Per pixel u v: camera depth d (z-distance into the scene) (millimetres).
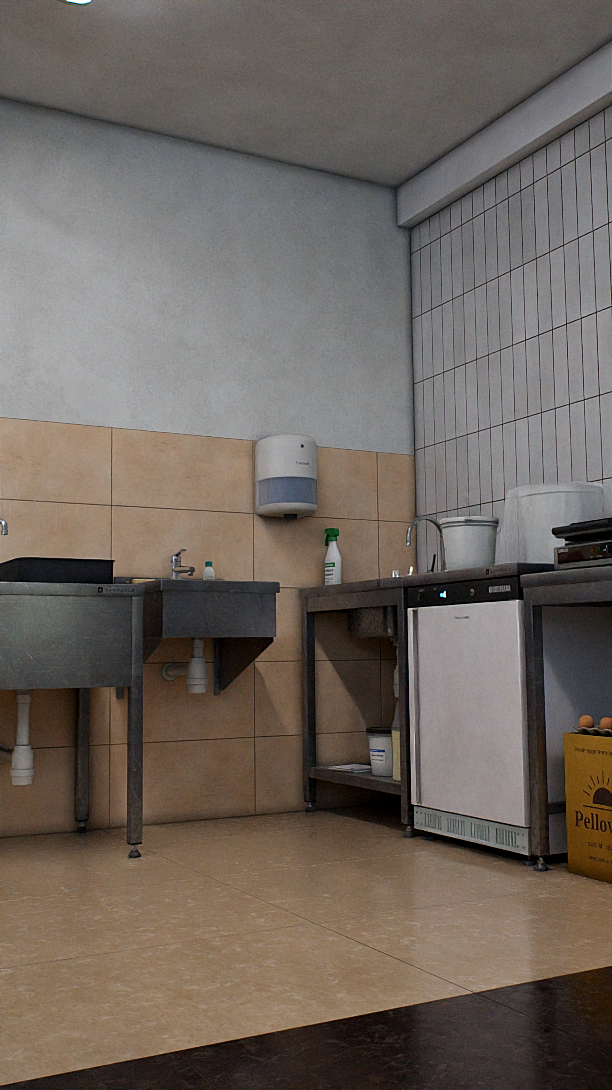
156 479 4277
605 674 3438
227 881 3080
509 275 4334
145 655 3854
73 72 3949
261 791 4368
